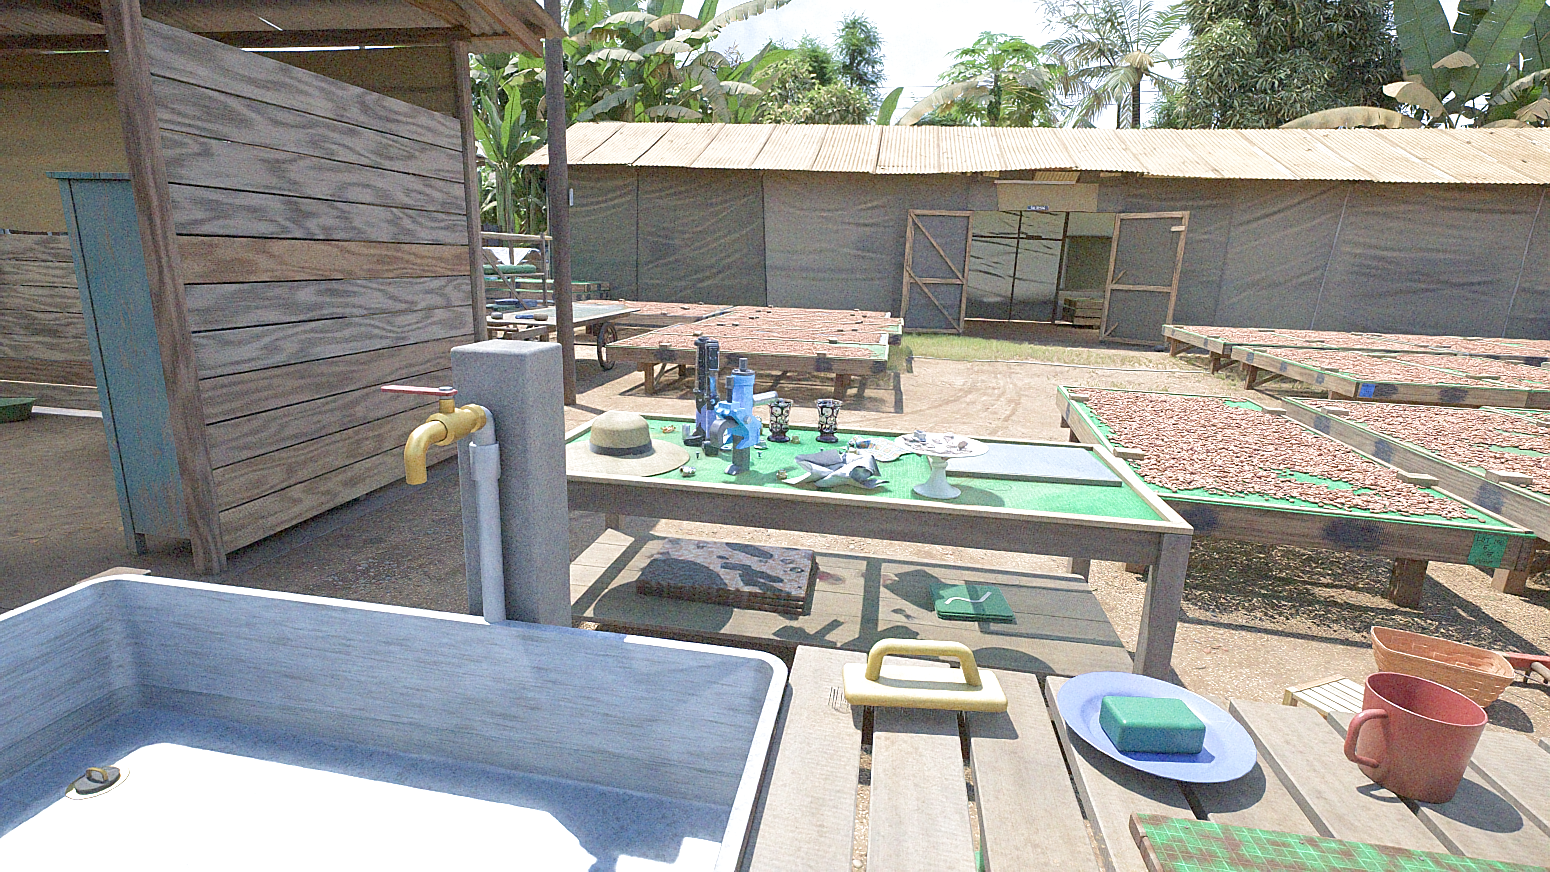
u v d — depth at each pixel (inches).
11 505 138.53
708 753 35.08
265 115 116.63
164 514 115.71
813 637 79.70
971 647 78.70
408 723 38.06
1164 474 117.68
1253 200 458.99
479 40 177.30
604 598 87.28
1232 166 459.45
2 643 35.04
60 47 182.38
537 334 258.07
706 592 86.44
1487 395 226.32
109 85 183.67
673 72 758.31
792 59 875.85
